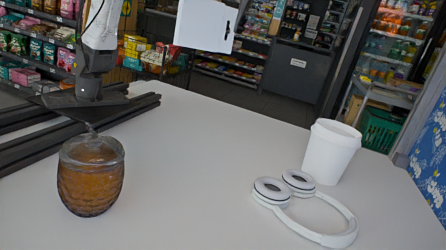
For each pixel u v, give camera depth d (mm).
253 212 510
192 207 487
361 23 3063
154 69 2093
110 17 590
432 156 741
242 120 951
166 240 407
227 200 527
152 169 567
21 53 2499
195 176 578
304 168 687
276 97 4660
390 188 719
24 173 472
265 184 572
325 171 645
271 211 524
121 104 728
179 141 707
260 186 538
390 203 647
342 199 618
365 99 1676
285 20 6656
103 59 634
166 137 712
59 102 633
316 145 646
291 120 3675
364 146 1814
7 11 2741
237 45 4767
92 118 617
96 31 594
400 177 798
